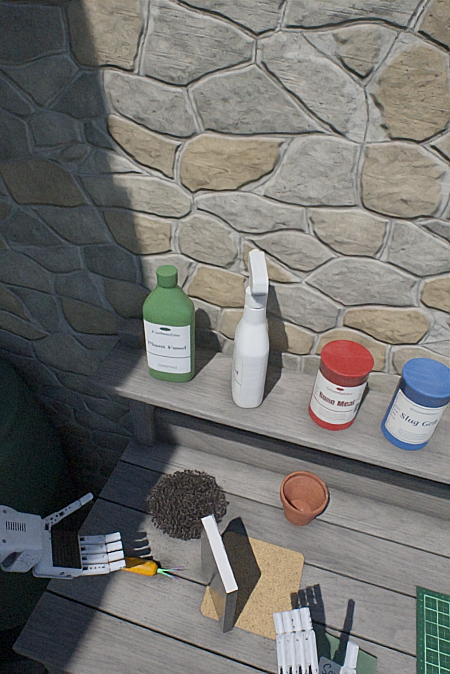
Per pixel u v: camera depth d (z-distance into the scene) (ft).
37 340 3.990
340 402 2.698
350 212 2.501
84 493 5.620
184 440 4.059
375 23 1.952
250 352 2.656
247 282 2.982
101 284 3.359
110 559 2.960
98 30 2.282
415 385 2.520
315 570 3.377
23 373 4.371
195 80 2.301
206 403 2.983
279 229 2.684
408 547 3.542
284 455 3.785
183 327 2.785
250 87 2.250
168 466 3.967
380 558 3.467
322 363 2.645
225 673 2.876
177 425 3.948
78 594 3.168
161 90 2.378
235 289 3.044
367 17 1.947
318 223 2.593
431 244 2.482
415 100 2.087
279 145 2.385
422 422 2.613
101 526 3.537
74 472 5.346
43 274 3.465
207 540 2.856
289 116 2.283
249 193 2.598
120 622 3.055
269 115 2.307
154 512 3.586
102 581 3.240
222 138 2.446
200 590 3.232
